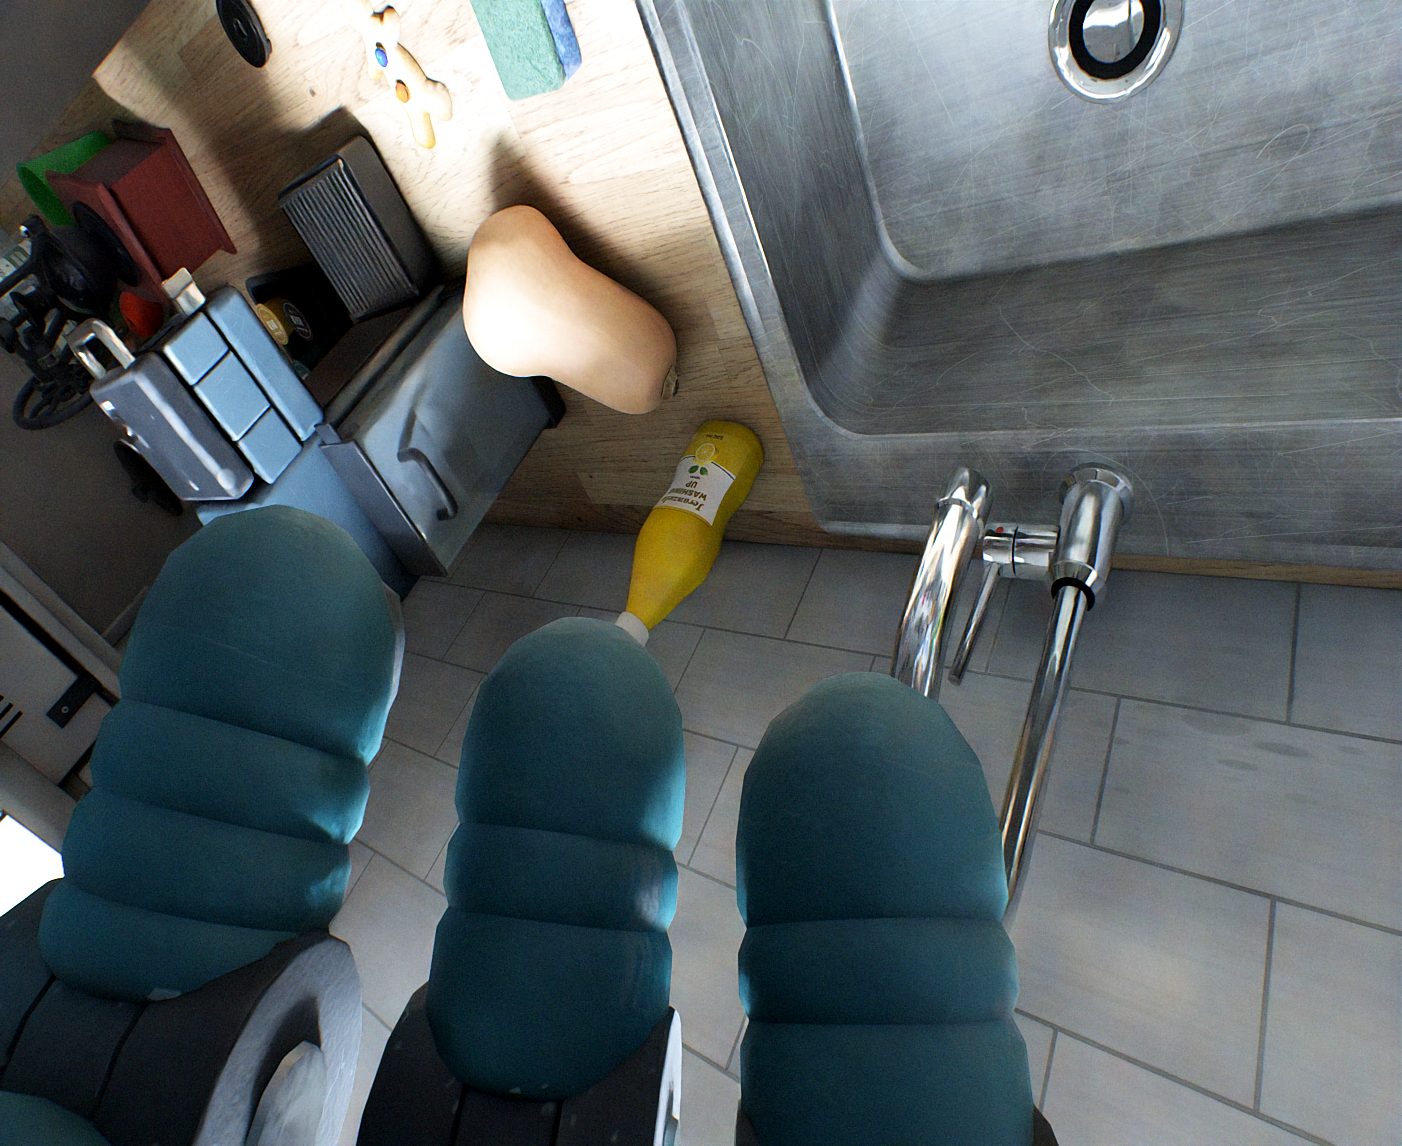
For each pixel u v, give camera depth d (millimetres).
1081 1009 469
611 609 919
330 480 768
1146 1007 455
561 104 646
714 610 833
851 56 677
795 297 668
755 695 736
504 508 1135
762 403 732
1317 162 554
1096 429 570
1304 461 504
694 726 749
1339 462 494
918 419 668
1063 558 556
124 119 1033
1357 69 515
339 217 828
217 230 1063
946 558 354
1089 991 473
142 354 711
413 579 841
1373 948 423
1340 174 552
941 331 715
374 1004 733
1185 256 616
